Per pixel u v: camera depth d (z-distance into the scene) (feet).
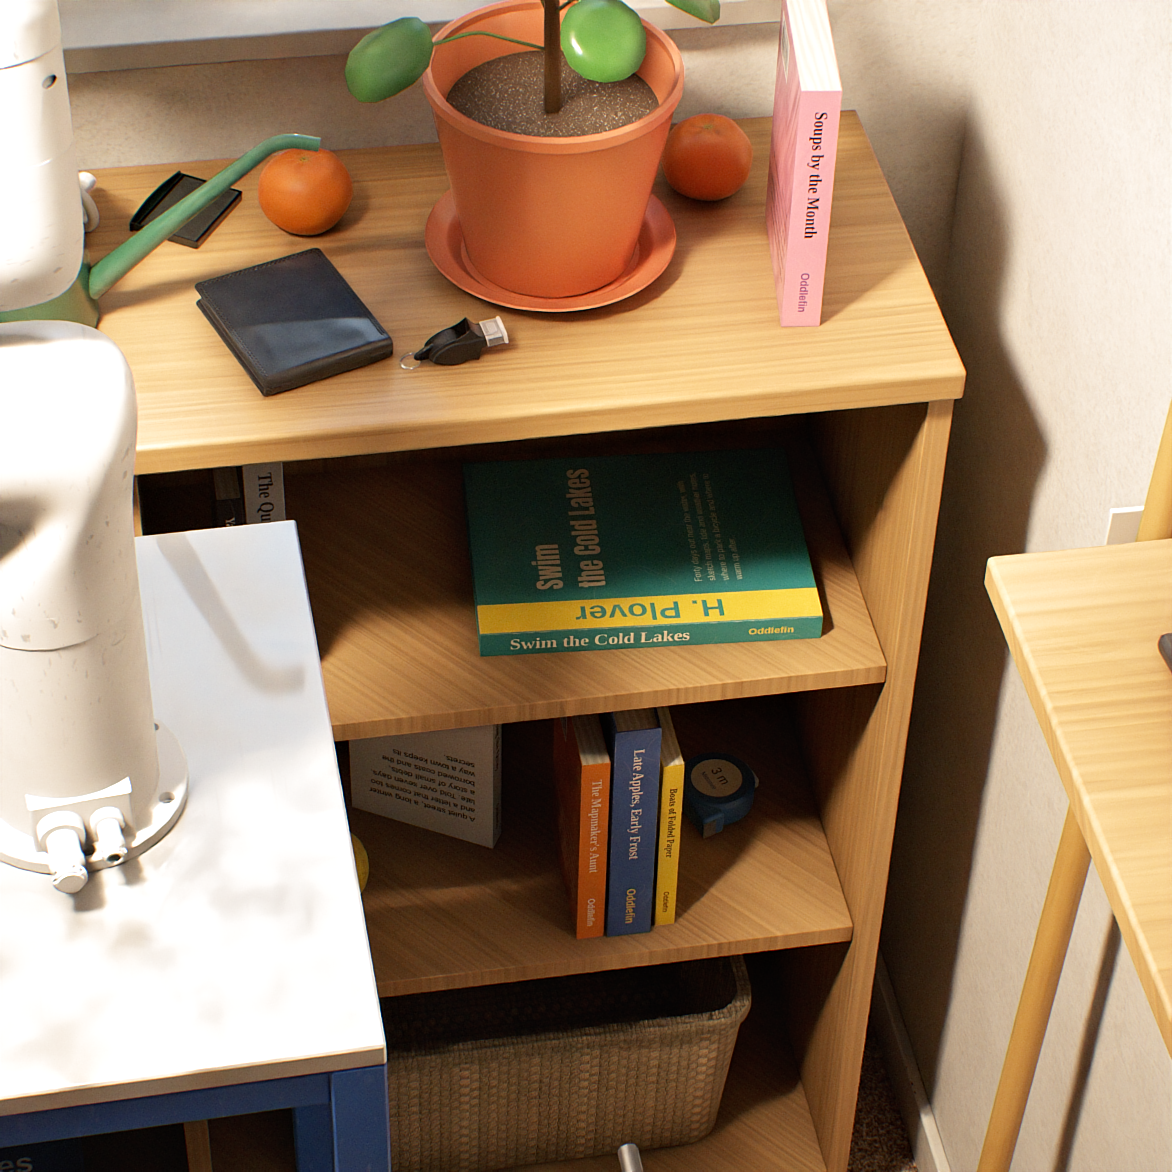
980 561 7.455
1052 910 6.438
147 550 5.842
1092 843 4.513
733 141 6.643
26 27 4.363
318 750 5.458
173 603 5.734
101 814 5.171
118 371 4.702
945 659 7.891
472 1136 8.141
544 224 6.235
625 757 7.159
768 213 6.640
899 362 6.335
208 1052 4.943
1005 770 7.420
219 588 5.768
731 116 7.050
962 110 7.159
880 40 6.977
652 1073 8.066
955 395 6.358
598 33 5.799
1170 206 5.833
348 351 6.226
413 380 6.244
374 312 6.410
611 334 6.377
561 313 6.426
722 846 7.852
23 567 4.798
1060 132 6.471
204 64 6.695
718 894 7.729
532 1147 8.237
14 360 4.638
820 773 7.886
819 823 7.922
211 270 6.503
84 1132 4.976
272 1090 4.996
